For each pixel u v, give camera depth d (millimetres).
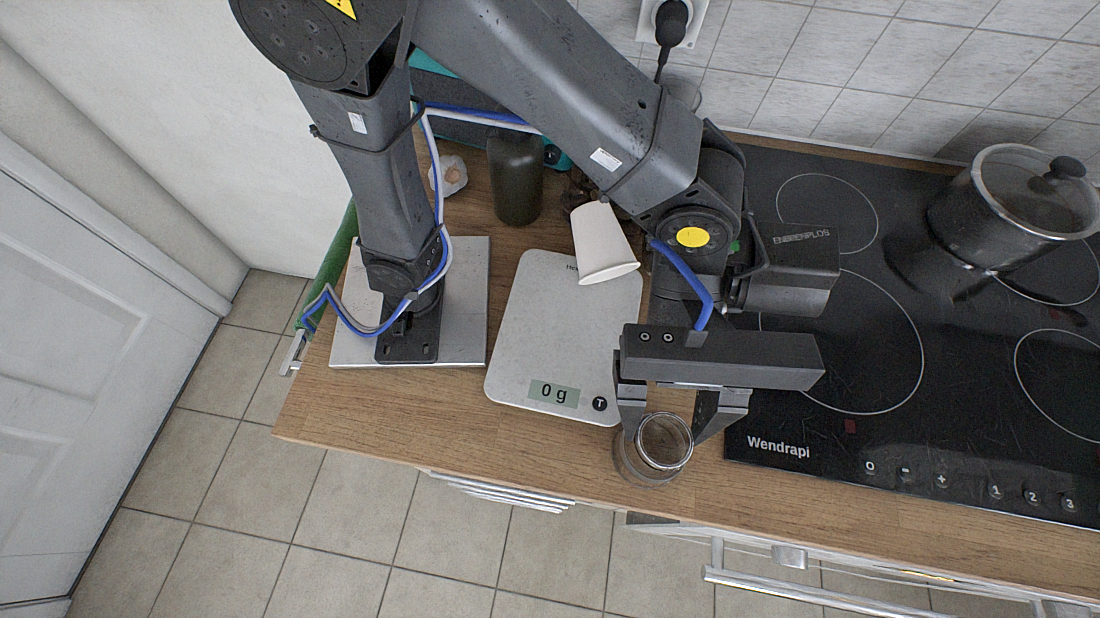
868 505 503
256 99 901
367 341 560
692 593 1245
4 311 965
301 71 249
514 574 1255
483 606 1220
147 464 1357
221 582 1230
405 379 553
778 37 609
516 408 541
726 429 530
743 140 742
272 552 1264
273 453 1379
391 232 393
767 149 726
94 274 1129
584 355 553
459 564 1262
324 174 1079
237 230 1417
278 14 221
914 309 605
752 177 700
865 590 1257
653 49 655
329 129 294
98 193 1103
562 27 232
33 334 1025
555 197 681
